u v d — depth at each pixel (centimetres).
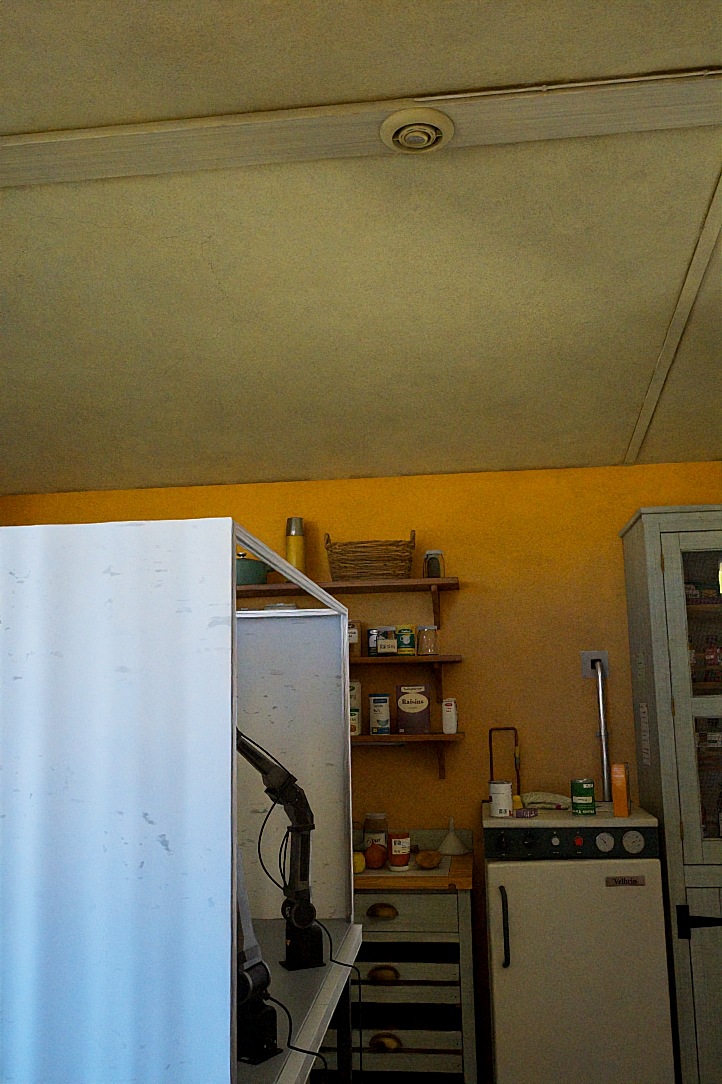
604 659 357.4
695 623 354.3
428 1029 322.5
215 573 141.9
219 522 143.1
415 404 318.0
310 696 288.8
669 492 364.4
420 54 170.3
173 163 203.6
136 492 390.1
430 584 347.5
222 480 381.6
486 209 222.4
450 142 198.1
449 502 374.0
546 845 294.2
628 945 284.4
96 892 137.1
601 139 200.8
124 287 252.4
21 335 275.5
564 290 254.3
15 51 163.8
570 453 356.9
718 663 309.9
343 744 282.6
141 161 202.5
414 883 299.9
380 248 236.6
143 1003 133.1
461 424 332.8
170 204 220.4
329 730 287.2
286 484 383.0
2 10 151.5
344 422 331.0
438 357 288.2
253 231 230.0
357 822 351.6
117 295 256.0
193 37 161.7
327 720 287.7
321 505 380.0
